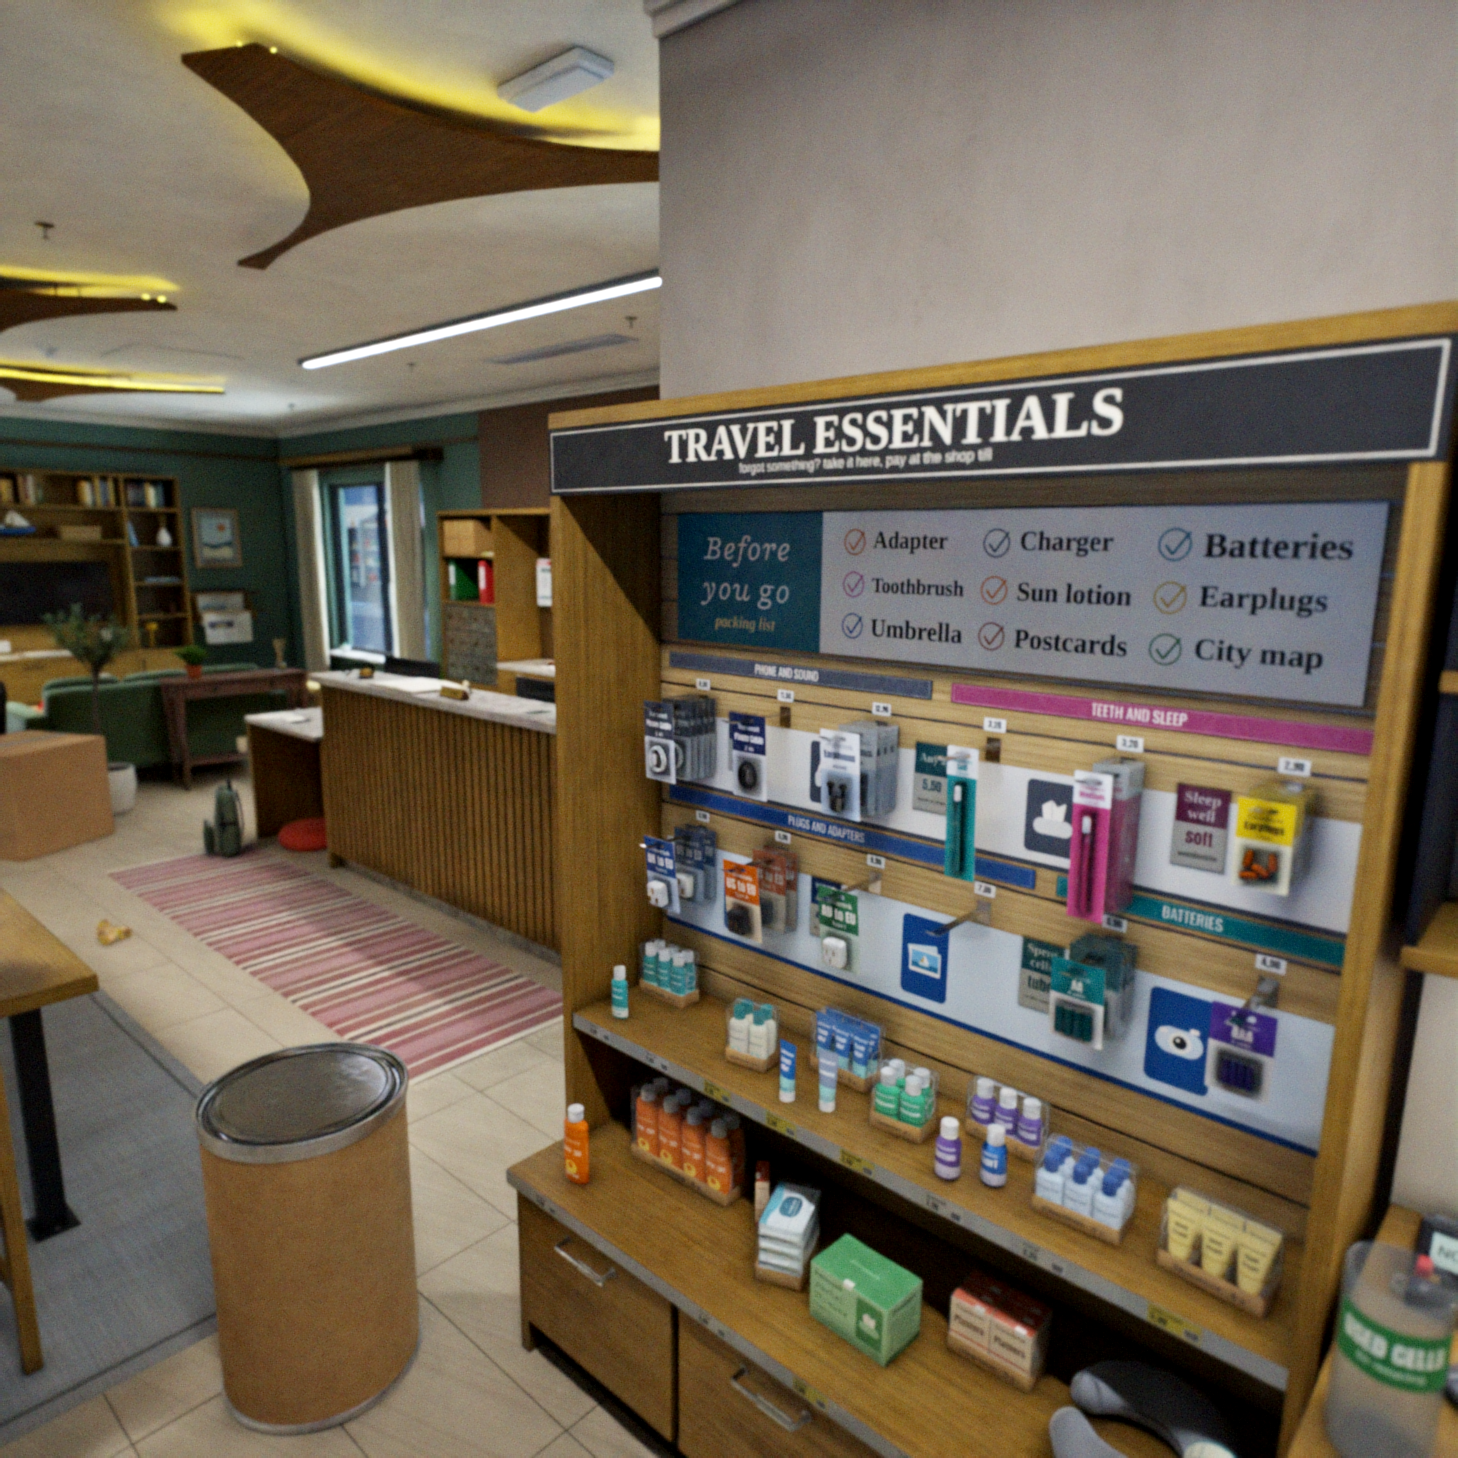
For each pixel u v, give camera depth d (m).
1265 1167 1.527
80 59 2.365
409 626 8.771
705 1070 1.985
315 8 2.128
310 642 10.069
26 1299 2.161
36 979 2.410
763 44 1.907
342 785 5.343
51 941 2.637
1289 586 1.393
